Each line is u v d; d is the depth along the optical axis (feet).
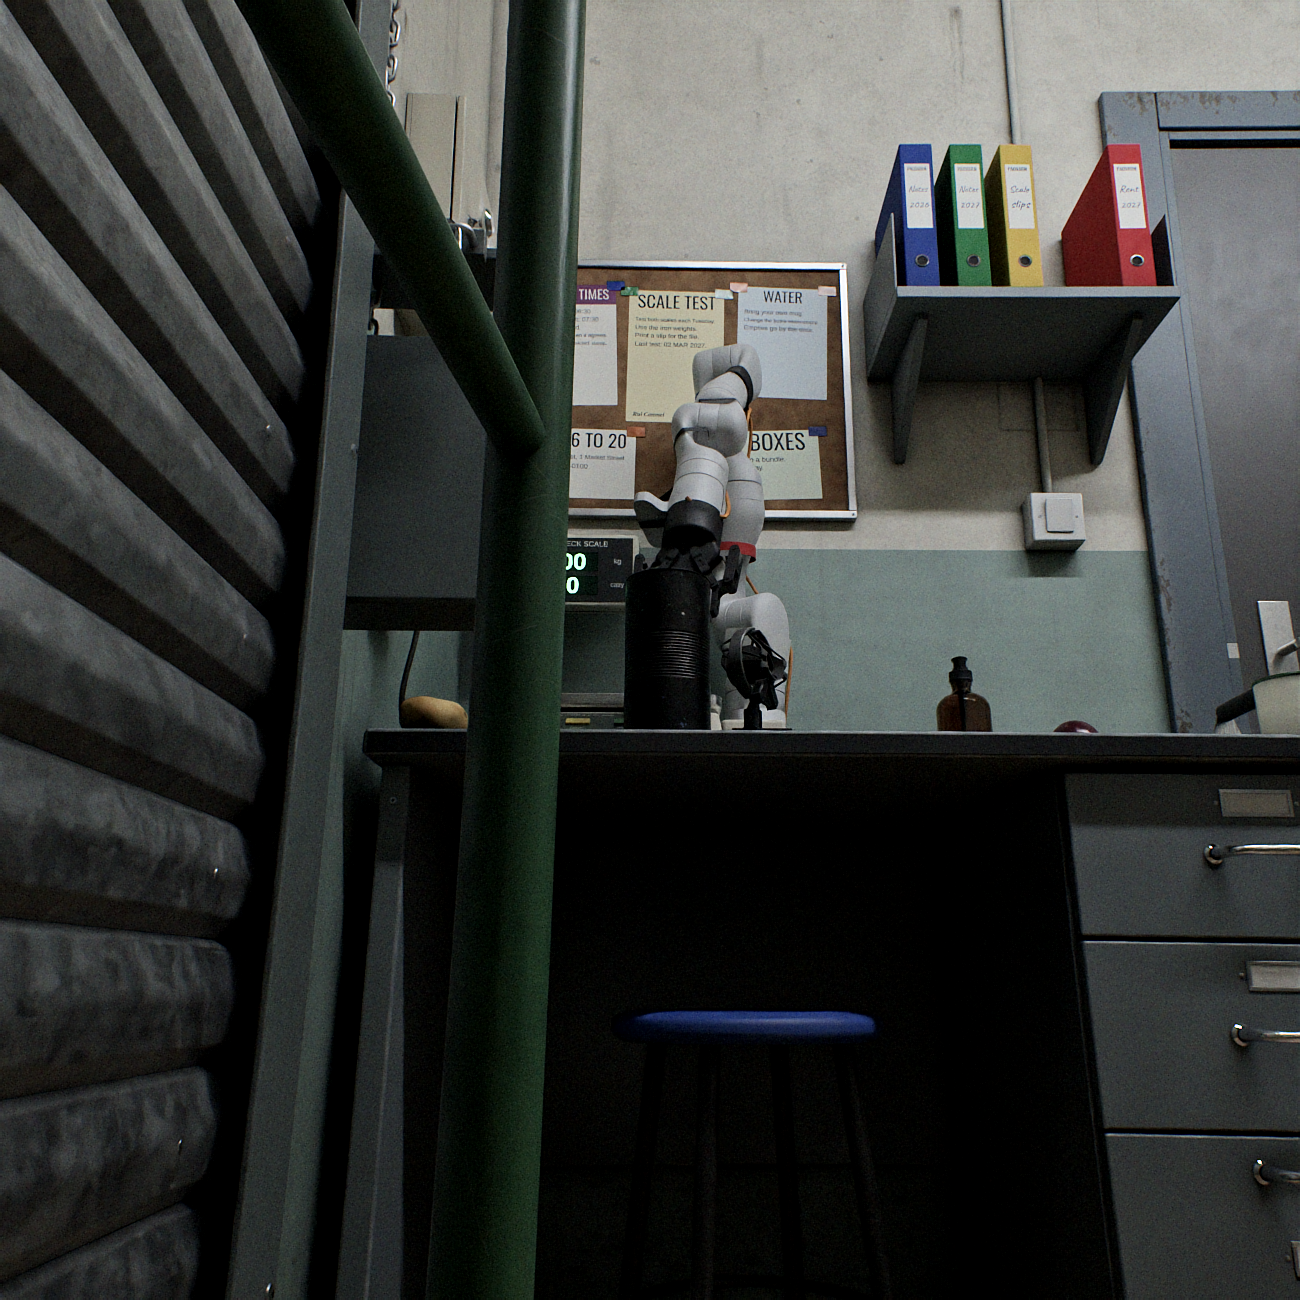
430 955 4.073
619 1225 5.043
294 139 2.683
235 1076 2.390
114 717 1.796
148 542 1.903
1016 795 4.146
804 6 7.024
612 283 6.387
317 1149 3.390
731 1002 5.182
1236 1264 3.308
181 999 2.050
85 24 1.724
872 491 6.109
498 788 0.903
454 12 5.597
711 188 6.635
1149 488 6.085
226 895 2.263
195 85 2.124
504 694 0.925
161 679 1.985
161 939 2.048
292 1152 3.156
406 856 3.653
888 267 5.754
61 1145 1.679
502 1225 0.817
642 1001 5.172
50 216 1.665
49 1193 1.630
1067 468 6.180
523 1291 0.819
